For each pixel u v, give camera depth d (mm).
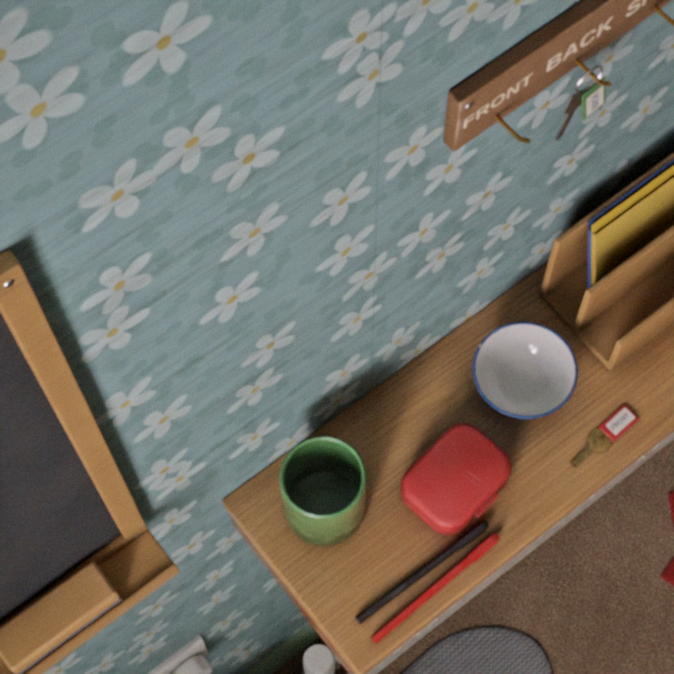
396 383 1505
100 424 1117
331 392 1426
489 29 1025
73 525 1222
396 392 1502
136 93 798
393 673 2302
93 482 1176
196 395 1200
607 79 1255
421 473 1431
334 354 1345
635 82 1307
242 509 1455
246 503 1457
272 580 1865
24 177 790
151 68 788
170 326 1062
